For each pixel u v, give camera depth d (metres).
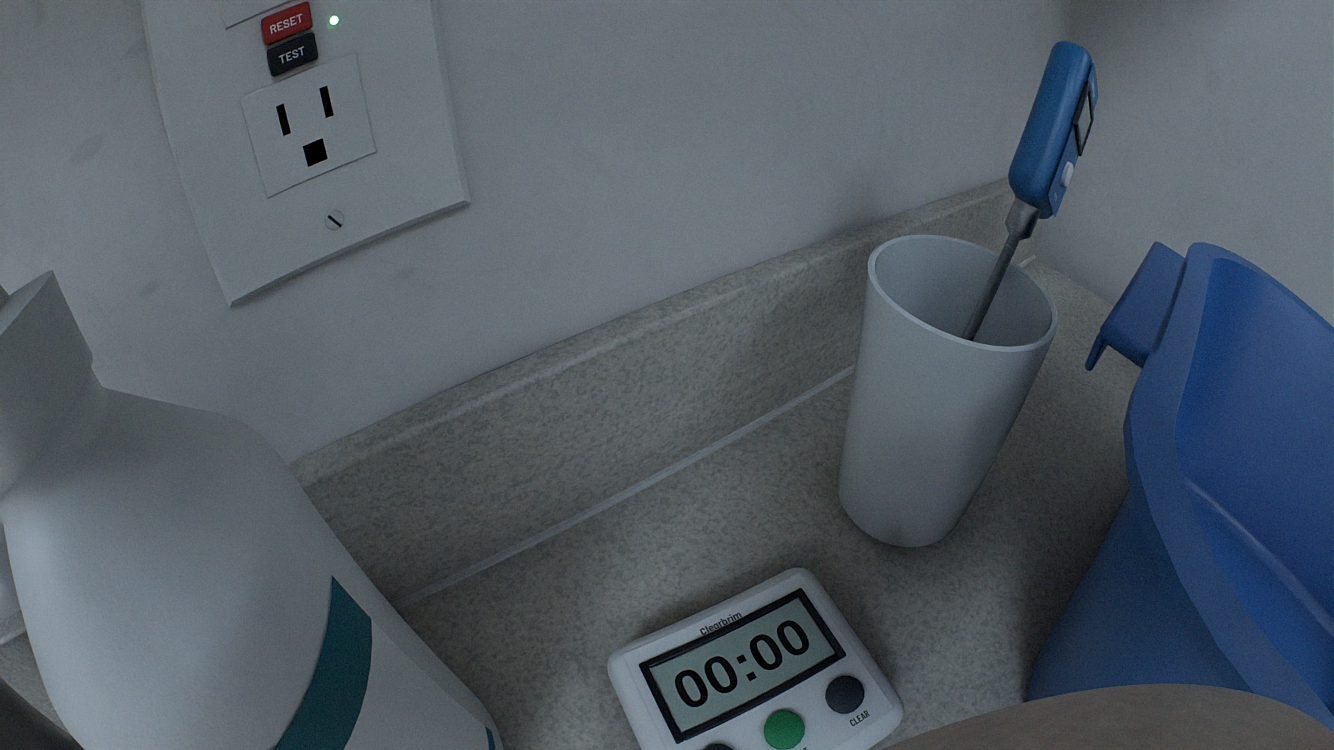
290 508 0.076
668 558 0.217
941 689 0.162
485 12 0.124
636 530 0.228
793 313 0.243
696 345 0.219
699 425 0.247
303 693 0.065
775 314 0.236
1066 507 0.213
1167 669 0.069
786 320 0.243
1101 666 0.096
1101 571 0.110
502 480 0.198
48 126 0.057
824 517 0.227
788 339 0.251
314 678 0.068
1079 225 0.364
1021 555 0.199
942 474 0.176
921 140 0.257
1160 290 0.128
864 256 0.252
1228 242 0.238
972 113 0.272
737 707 0.144
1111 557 0.104
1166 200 0.279
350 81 0.109
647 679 0.152
